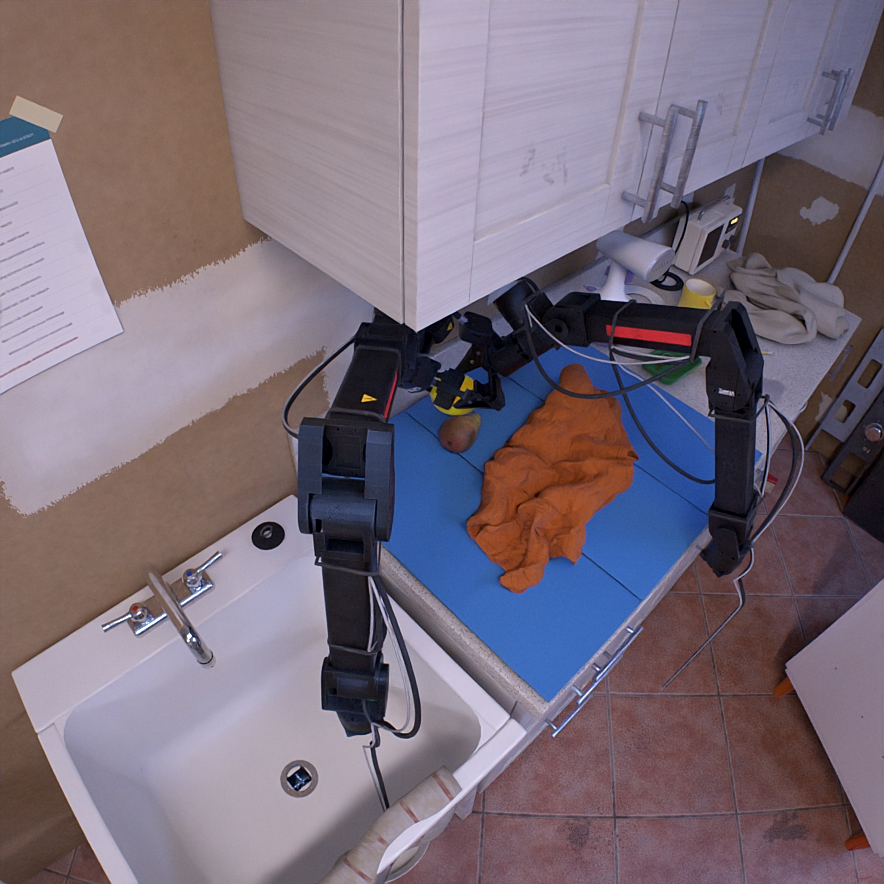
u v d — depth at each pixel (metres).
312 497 0.551
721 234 1.582
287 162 0.568
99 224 0.587
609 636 0.842
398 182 0.457
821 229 1.909
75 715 0.781
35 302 0.580
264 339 0.853
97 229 0.589
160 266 0.670
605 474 0.949
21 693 0.782
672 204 0.703
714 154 0.801
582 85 0.520
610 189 0.649
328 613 0.609
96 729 0.830
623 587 0.901
